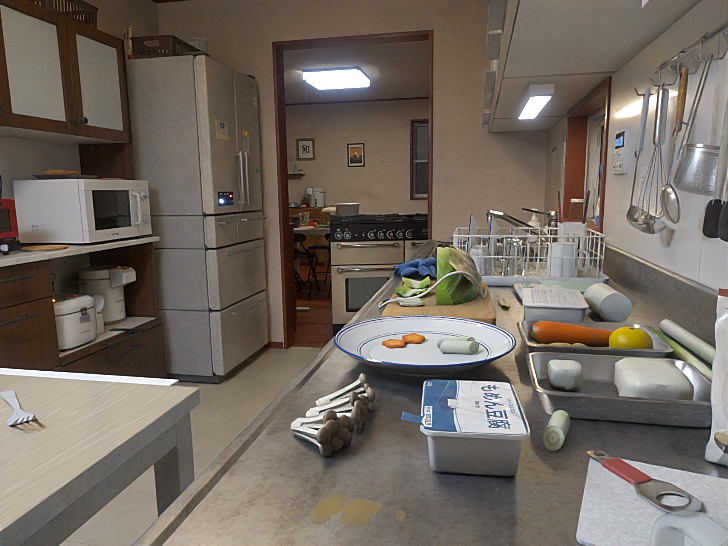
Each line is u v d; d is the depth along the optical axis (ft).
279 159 11.681
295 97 24.369
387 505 1.484
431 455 1.637
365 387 2.111
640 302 4.008
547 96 5.760
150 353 9.409
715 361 1.643
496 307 3.911
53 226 7.950
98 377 2.539
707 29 3.092
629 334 2.569
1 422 2.031
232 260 10.311
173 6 11.671
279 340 12.419
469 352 2.699
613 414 1.971
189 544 1.332
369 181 25.921
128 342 8.807
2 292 6.447
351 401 1.934
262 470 1.680
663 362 2.211
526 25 3.635
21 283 6.714
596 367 2.400
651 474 1.602
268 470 1.679
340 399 2.094
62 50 7.721
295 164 26.563
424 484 1.587
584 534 1.331
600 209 5.592
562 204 8.292
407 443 1.844
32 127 7.230
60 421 2.032
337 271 12.945
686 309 3.184
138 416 2.067
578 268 4.831
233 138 10.251
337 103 25.643
